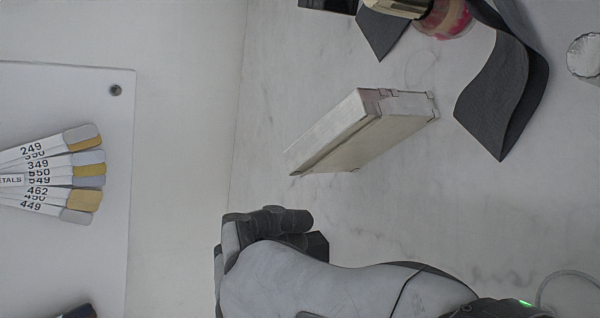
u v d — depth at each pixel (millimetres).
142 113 503
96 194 462
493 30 273
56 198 447
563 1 238
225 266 204
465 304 153
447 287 162
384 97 285
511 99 245
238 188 561
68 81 438
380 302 164
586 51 154
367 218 368
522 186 260
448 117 301
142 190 527
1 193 420
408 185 331
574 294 237
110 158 479
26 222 453
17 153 411
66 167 440
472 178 287
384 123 292
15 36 421
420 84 320
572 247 238
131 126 482
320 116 417
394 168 342
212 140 556
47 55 439
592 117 228
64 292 492
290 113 459
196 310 613
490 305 147
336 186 400
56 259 478
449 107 300
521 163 261
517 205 263
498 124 253
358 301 168
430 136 314
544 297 251
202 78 528
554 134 245
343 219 394
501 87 256
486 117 263
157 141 520
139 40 480
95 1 449
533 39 253
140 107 500
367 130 296
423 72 317
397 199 340
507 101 248
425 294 159
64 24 440
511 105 244
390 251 348
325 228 415
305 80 436
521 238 262
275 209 267
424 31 284
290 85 458
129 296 555
